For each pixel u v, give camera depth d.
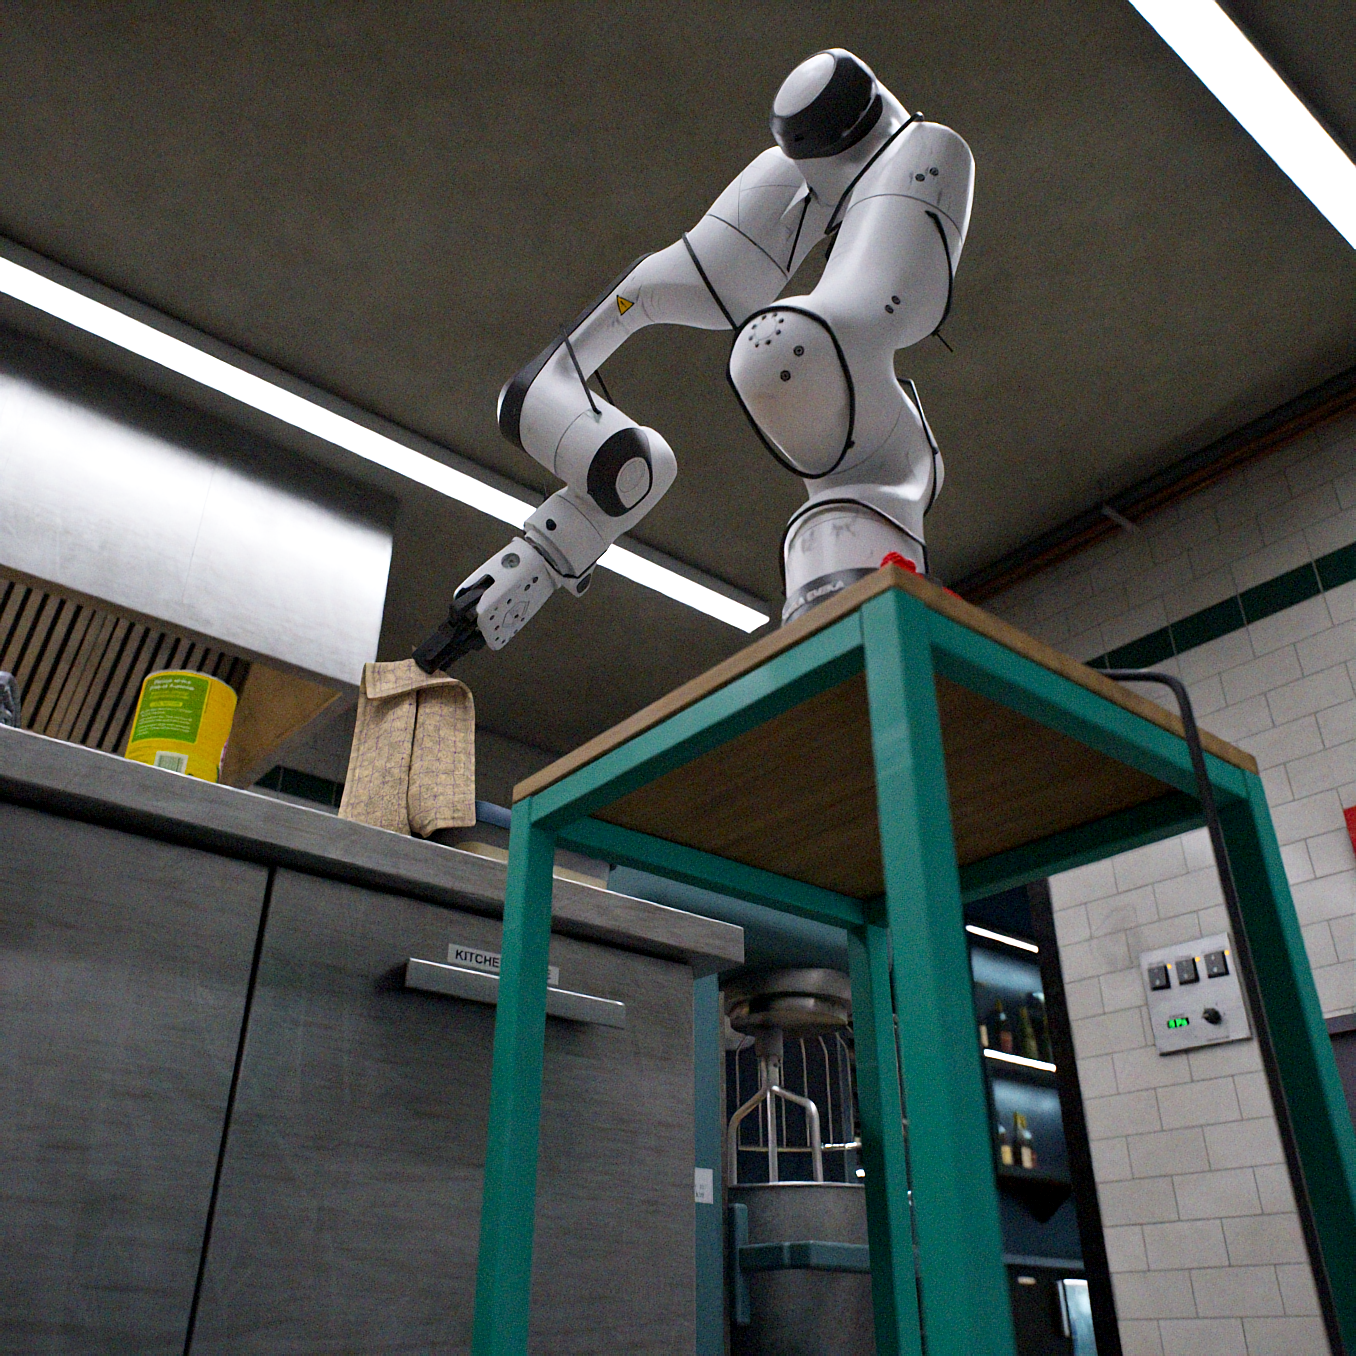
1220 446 3.161
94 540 2.875
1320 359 3.005
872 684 0.623
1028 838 0.937
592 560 1.347
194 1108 0.872
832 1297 1.537
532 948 0.822
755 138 2.475
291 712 3.452
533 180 2.567
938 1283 0.481
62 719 3.701
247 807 0.955
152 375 3.085
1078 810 0.889
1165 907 3.081
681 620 4.084
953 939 0.549
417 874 1.029
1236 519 3.281
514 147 2.497
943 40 2.289
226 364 2.951
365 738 1.270
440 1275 0.939
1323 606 3.009
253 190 2.594
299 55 2.325
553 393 1.274
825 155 1.108
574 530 1.318
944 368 3.042
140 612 2.881
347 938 0.999
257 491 3.223
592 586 3.909
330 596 3.242
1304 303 2.848
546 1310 0.984
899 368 3.043
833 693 0.737
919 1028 0.529
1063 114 2.422
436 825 1.164
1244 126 2.365
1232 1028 2.838
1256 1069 2.778
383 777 1.218
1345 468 3.081
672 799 0.878
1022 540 3.674
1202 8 2.157
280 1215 0.882
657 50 2.310
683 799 0.877
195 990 0.905
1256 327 2.914
